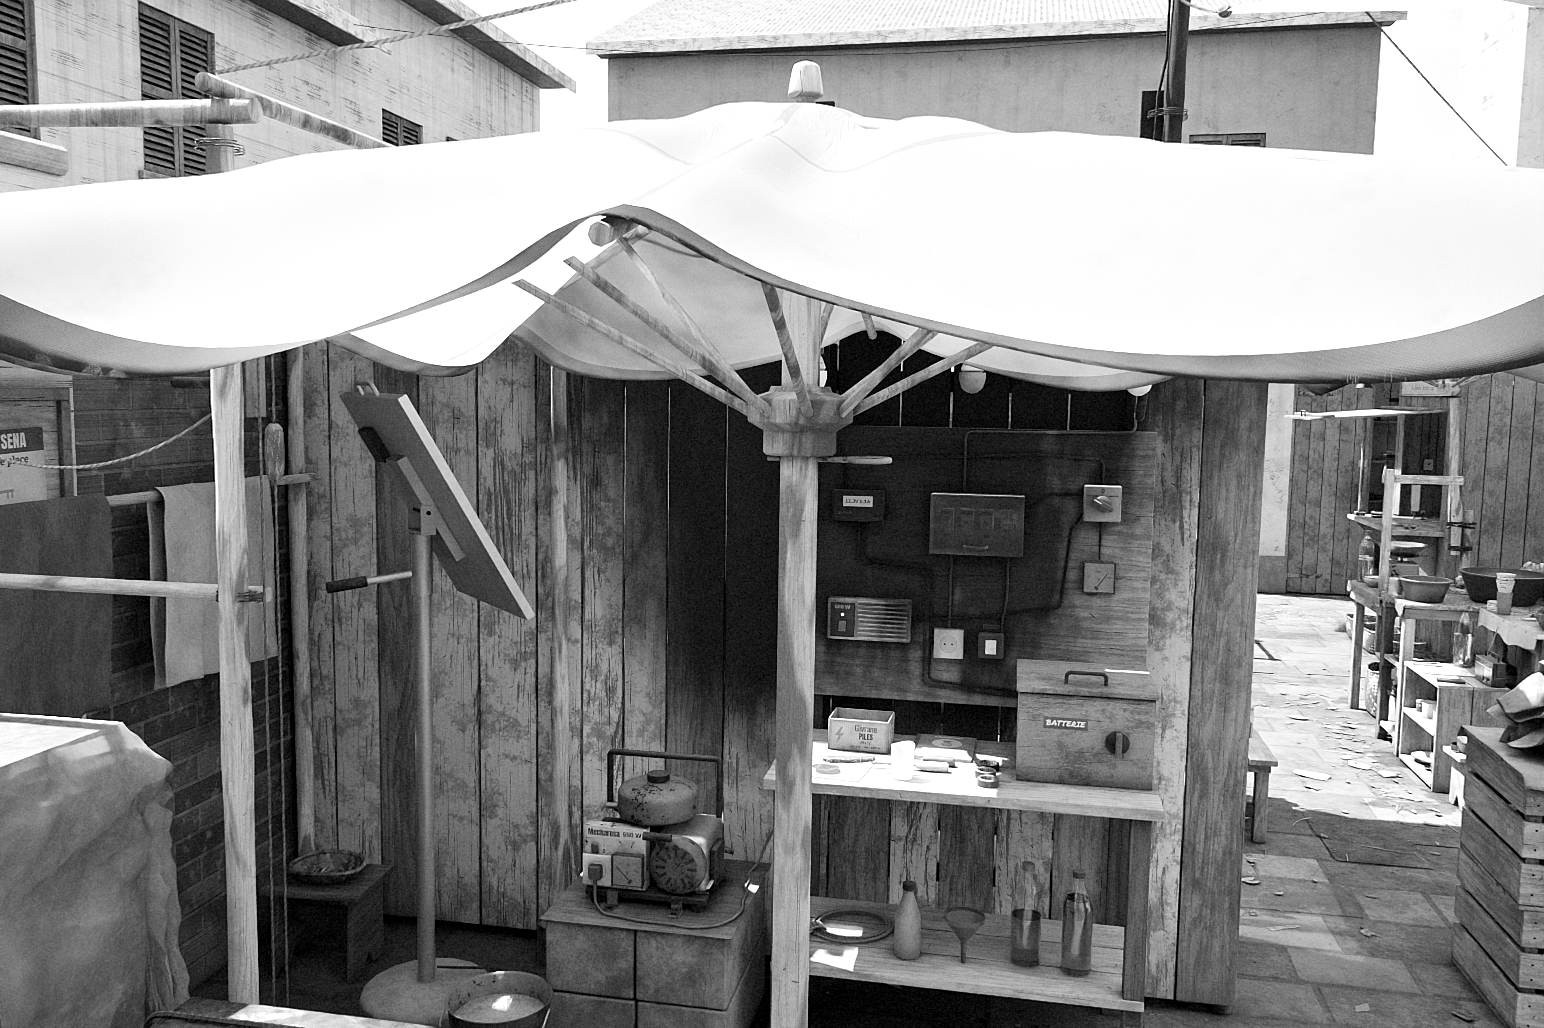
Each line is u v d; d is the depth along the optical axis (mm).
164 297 1015
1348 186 891
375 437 3355
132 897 2122
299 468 3919
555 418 3725
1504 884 3586
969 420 3578
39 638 2838
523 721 3950
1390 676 6507
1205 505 3470
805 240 956
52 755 1957
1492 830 3932
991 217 1068
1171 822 3573
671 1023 3228
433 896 3443
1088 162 1079
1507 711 3664
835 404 1478
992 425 3567
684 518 3778
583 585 3865
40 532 2821
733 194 956
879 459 1494
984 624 3550
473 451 3896
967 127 1232
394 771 4058
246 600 2211
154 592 2277
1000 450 3494
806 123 1376
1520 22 10677
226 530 2175
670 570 3803
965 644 3567
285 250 1060
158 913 2160
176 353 964
